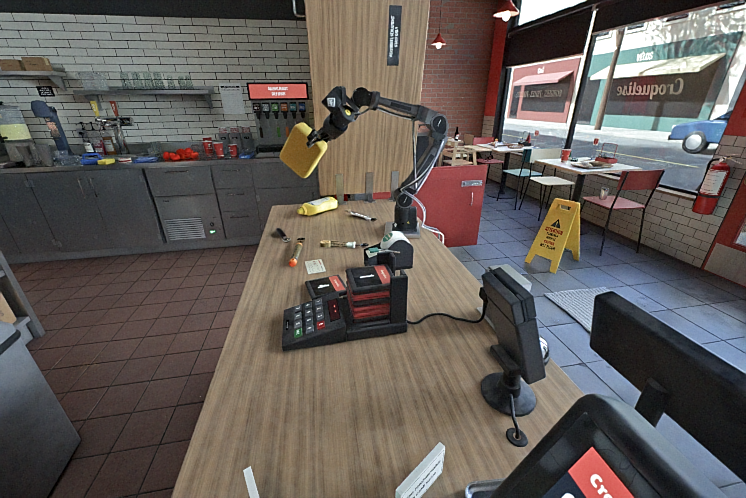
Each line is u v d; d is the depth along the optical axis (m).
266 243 1.170
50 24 2.871
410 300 0.826
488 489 0.421
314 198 3.249
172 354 1.927
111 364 1.858
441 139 1.084
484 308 0.721
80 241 3.009
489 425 0.507
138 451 1.391
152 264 3.015
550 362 0.627
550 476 0.144
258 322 0.751
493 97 5.694
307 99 3.264
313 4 1.164
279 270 0.981
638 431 0.129
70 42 2.944
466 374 0.602
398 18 1.234
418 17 1.245
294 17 3.171
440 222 2.965
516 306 0.423
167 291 2.572
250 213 3.193
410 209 1.203
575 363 1.825
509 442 0.482
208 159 2.981
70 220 2.920
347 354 0.653
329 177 1.544
